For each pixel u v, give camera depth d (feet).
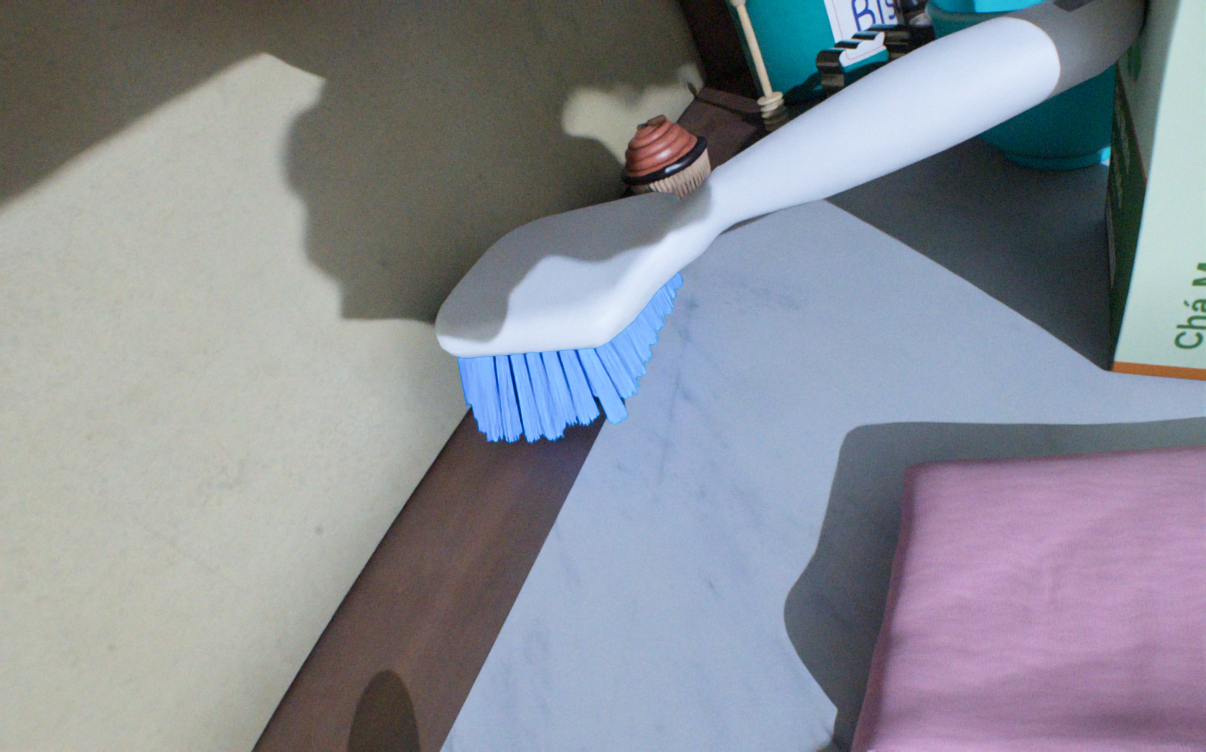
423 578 0.723
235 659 0.609
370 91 0.819
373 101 0.825
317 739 0.584
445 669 0.591
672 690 0.461
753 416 0.662
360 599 0.749
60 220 0.464
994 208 0.724
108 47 0.491
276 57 0.680
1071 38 0.340
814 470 0.564
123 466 0.522
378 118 0.834
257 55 0.655
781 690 0.419
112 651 0.481
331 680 0.652
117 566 0.503
